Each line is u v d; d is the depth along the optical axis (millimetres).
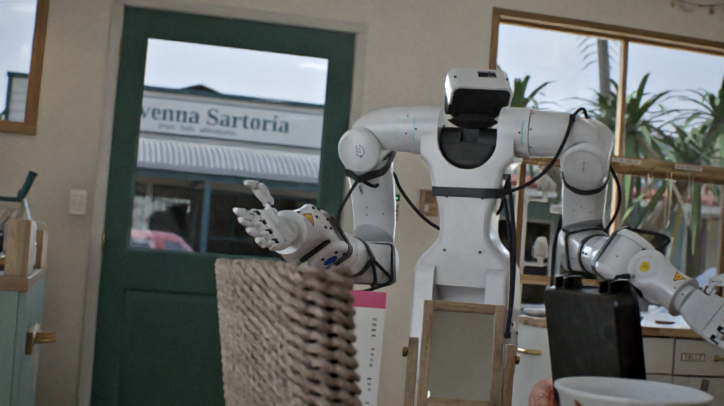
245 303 1154
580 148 2225
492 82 2272
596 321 1455
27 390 3514
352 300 1016
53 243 5190
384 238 2476
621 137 5983
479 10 5754
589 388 1190
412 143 2340
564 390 1102
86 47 5262
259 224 1965
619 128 5984
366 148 2371
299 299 1004
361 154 2378
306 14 5530
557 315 1566
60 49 5231
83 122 5246
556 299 1563
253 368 1135
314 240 2107
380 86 5608
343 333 1001
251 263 1103
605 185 2319
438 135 2323
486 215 2287
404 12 5655
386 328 5567
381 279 2426
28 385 3576
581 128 2234
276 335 1044
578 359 1517
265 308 1073
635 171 3730
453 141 2323
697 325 1993
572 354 1533
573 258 2379
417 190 5634
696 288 2038
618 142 5981
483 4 5761
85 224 5230
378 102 5602
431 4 5692
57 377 5170
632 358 1406
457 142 2321
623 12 5958
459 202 2303
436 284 2328
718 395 3386
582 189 2314
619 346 1405
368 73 5596
